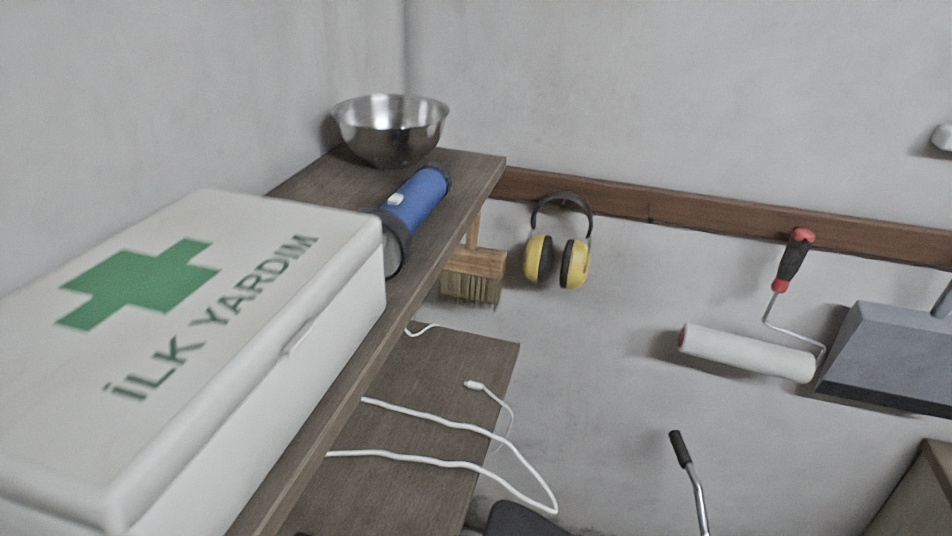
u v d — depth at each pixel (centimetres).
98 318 30.0
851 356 94.9
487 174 72.4
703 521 105.5
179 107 50.1
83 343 28.2
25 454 22.3
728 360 99.5
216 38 53.1
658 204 97.1
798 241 87.7
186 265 35.0
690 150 93.3
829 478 119.9
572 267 98.1
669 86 89.1
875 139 84.3
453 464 72.0
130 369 26.8
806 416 113.5
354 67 81.2
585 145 98.1
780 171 90.7
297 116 69.0
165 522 23.8
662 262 105.3
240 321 30.3
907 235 87.6
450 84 99.6
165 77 48.0
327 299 35.2
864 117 83.2
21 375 26.1
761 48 82.6
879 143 84.4
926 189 85.7
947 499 97.9
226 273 34.4
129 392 25.5
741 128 89.1
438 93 101.1
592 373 124.1
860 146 85.4
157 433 23.5
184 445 24.2
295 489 32.2
